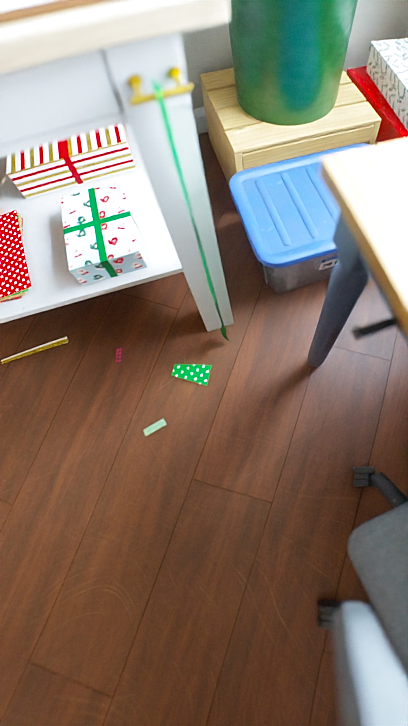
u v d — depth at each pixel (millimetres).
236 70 1031
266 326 1115
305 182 1051
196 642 747
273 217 993
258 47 900
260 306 1143
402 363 1066
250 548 843
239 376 1046
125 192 931
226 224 1276
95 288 891
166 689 709
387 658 263
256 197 1025
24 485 891
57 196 1017
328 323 747
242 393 1024
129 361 1059
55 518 859
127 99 429
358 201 410
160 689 709
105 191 931
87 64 379
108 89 412
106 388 1021
